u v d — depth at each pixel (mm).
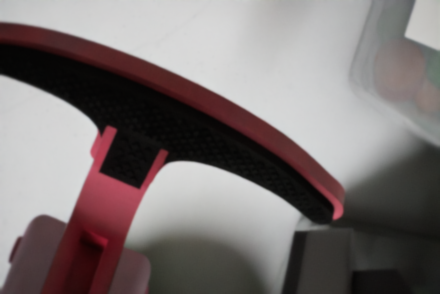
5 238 297
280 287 334
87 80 88
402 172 328
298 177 97
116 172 100
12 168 288
